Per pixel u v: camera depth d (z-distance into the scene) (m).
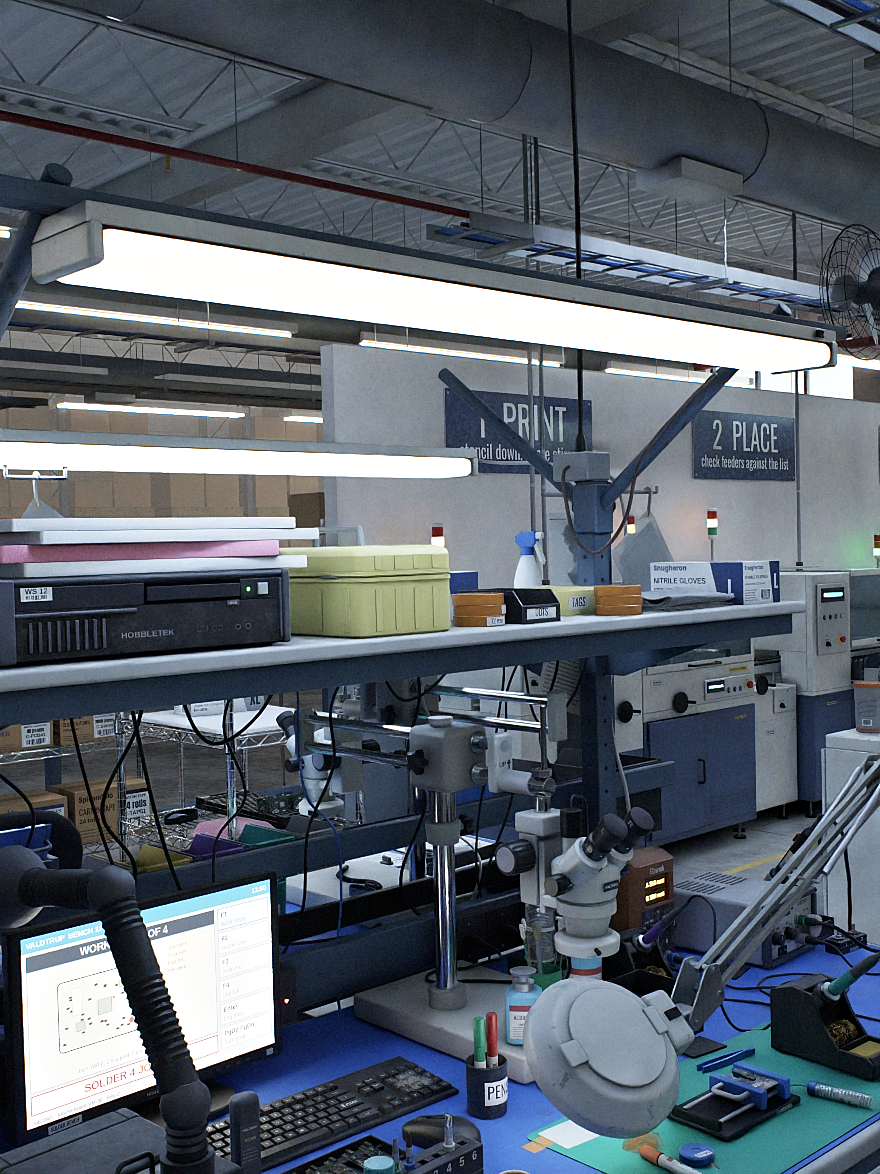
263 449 2.800
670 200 11.082
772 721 7.588
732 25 7.311
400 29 4.245
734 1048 2.082
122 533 1.646
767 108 5.760
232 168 6.513
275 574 1.799
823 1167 1.701
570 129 4.977
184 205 7.676
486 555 7.184
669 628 2.395
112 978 1.825
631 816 1.947
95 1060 1.808
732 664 7.143
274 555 1.818
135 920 1.353
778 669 7.860
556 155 9.666
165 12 3.791
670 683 6.768
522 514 7.376
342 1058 2.086
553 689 2.852
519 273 1.924
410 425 6.797
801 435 9.333
